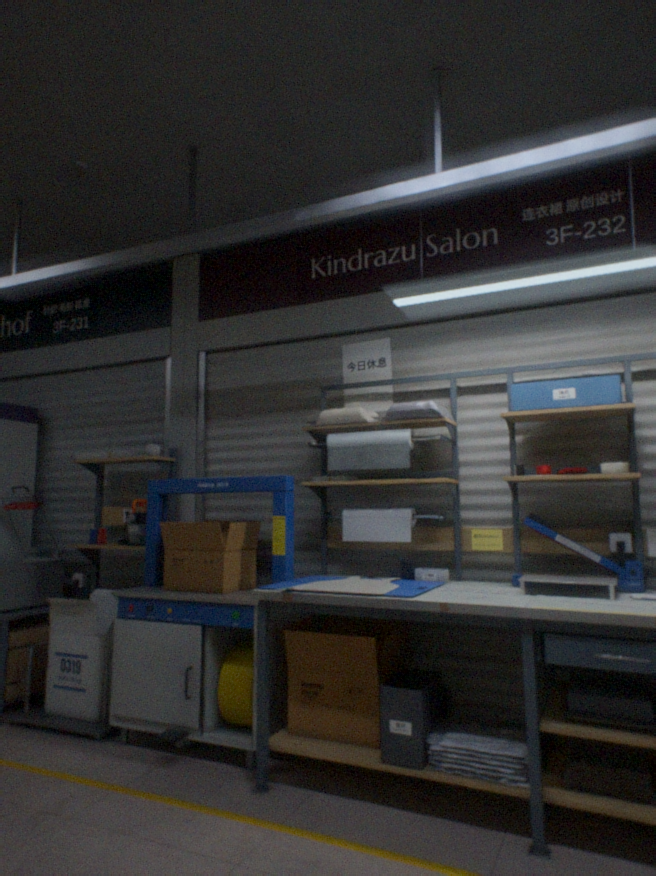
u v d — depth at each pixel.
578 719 2.273
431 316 3.344
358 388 3.530
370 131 2.823
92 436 4.392
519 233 3.207
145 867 2.111
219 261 4.033
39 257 4.201
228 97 2.594
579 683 2.549
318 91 2.558
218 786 2.710
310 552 3.558
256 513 3.742
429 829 2.342
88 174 3.178
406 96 2.592
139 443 4.197
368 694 2.693
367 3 2.128
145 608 3.198
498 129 2.818
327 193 3.362
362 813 2.463
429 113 2.701
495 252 3.250
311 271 3.722
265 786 2.666
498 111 2.694
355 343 3.570
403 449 3.374
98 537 3.920
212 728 3.043
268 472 3.740
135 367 4.281
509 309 3.210
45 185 3.287
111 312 4.398
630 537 2.757
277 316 3.771
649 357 2.820
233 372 3.929
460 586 2.863
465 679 3.108
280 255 3.833
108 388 4.365
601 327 3.021
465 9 2.157
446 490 3.247
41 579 3.979
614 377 2.657
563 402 2.733
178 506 3.943
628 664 2.121
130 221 3.682
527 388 2.806
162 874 2.069
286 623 3.158
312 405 3.650
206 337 3.987
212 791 2.663
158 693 3.085
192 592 3.223
